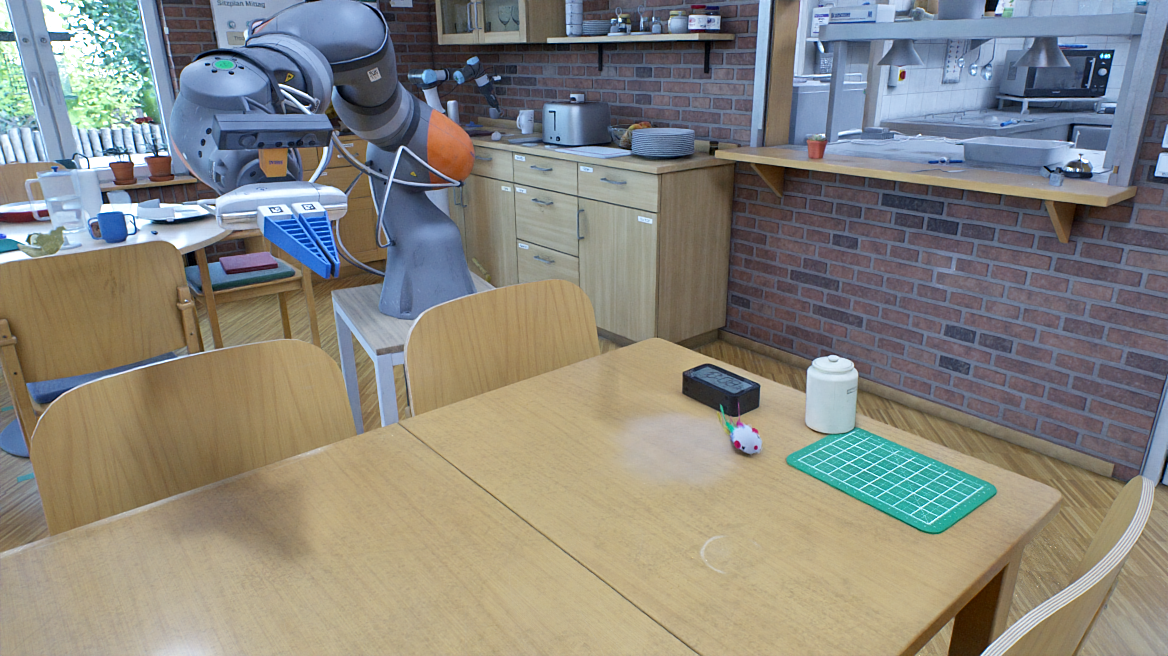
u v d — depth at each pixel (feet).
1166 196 7.041
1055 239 7.842
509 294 4.717
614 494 3.350
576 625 2.585
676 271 10.605
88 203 8.948
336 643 2.513
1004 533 3.061
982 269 8.484
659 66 11.524
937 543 3.002
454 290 5.667
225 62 2.992
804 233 10.210
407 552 2.970
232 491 3.393
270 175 2.821
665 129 10.923
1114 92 17.317
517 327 4.782
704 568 2.866
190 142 2.957
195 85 2.898
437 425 3.983
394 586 2.781
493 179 12.944
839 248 9.848
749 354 11.258
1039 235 7.959
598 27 11.543
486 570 2.863
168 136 13.892
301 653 2.472
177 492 3.676
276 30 3.938
